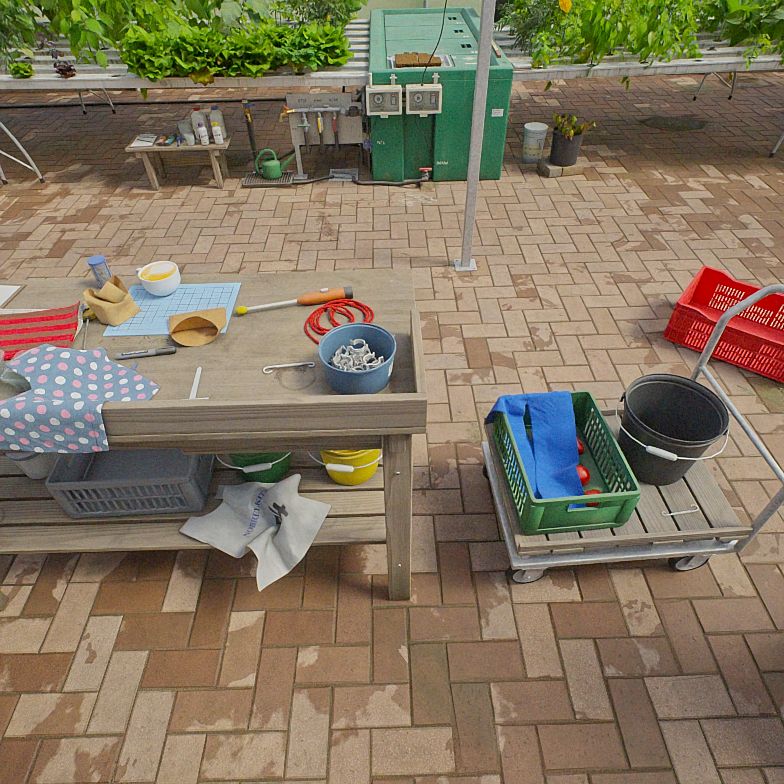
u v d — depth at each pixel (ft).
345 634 5.353
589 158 13.668
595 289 9.526
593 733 4.705
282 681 5.055
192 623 5.472
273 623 5.444
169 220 11.722
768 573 5.716
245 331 4.366
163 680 5.086
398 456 3.937
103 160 14.224
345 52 11.893
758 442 4.899
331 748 4.668
